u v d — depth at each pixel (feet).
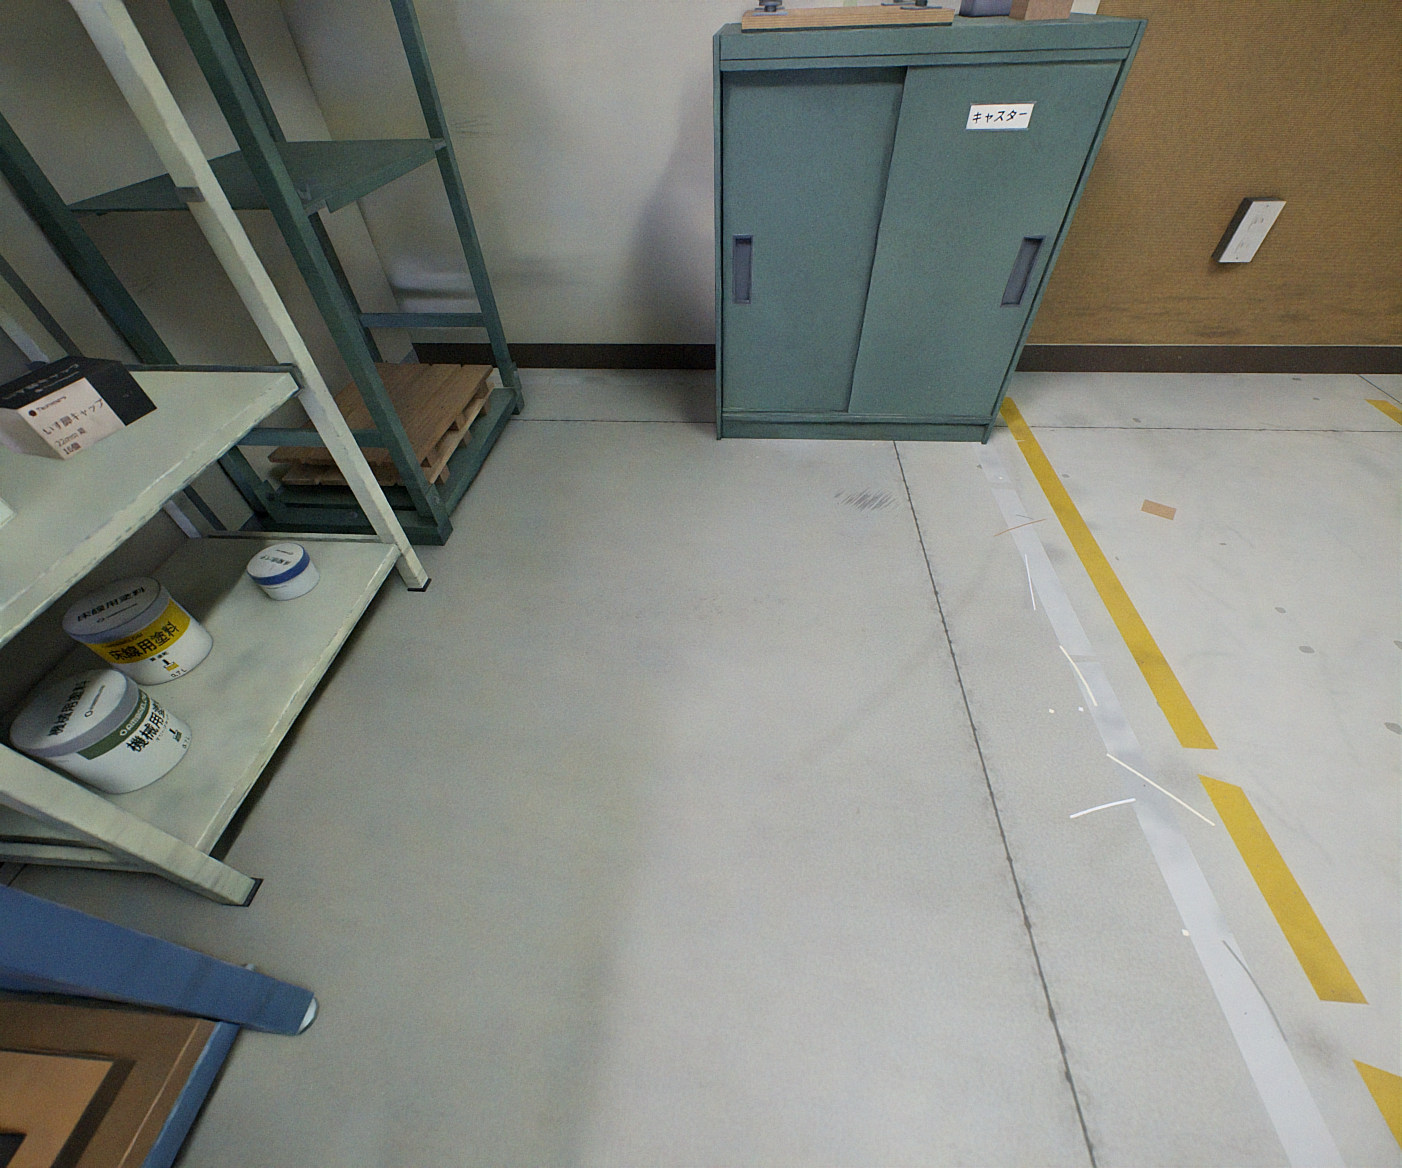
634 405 5.182
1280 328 4.965
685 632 3.346
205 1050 1.711
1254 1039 2.007
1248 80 3.867
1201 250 4.593
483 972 2.212
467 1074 2.004
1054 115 3.134
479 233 4.904
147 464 2.064
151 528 3.246
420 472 3.604
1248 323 4.955
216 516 3.638
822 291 3.930
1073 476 4.270
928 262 3.696
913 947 2.228
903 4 3.478
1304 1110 1.879
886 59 3.011
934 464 4.425
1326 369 5.187
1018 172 3.326
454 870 2.473
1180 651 3.153
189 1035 1.668
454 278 5.186
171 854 2.074
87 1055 1.585
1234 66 3.823
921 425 4.546
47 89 2.697
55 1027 1.690
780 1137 1.873
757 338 4.194
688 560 3.765
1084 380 5.262
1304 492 4.065
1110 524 3.890
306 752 2.882
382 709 3.043
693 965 2.208
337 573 3.190
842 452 4.573
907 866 2.432
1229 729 2.824
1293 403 4.885
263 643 2.856
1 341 2.567
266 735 2.497
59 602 2.822
